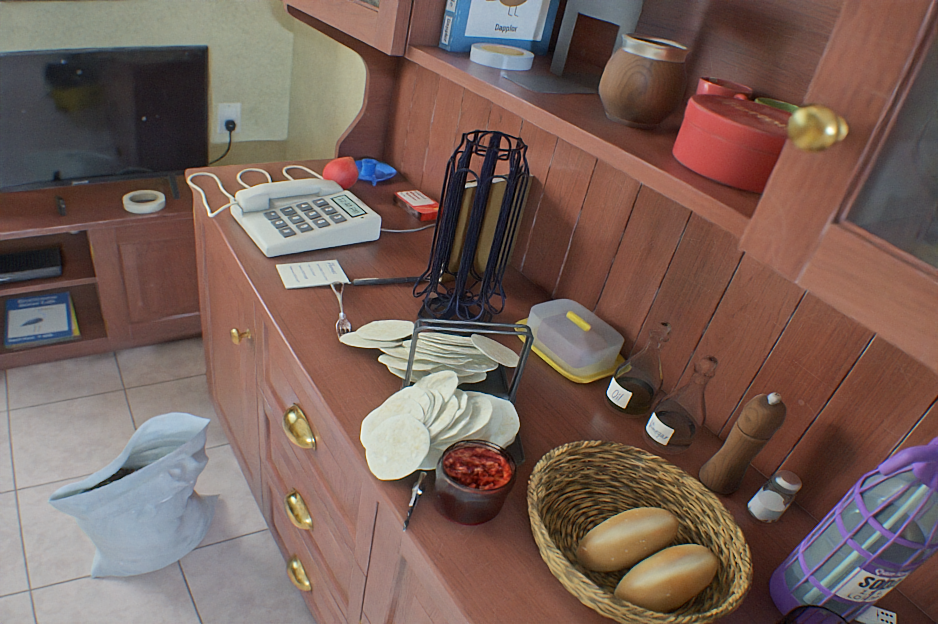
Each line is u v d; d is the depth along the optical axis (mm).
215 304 1416
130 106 1692
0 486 1482
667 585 596
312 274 1074
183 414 1392
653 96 625
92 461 1617
